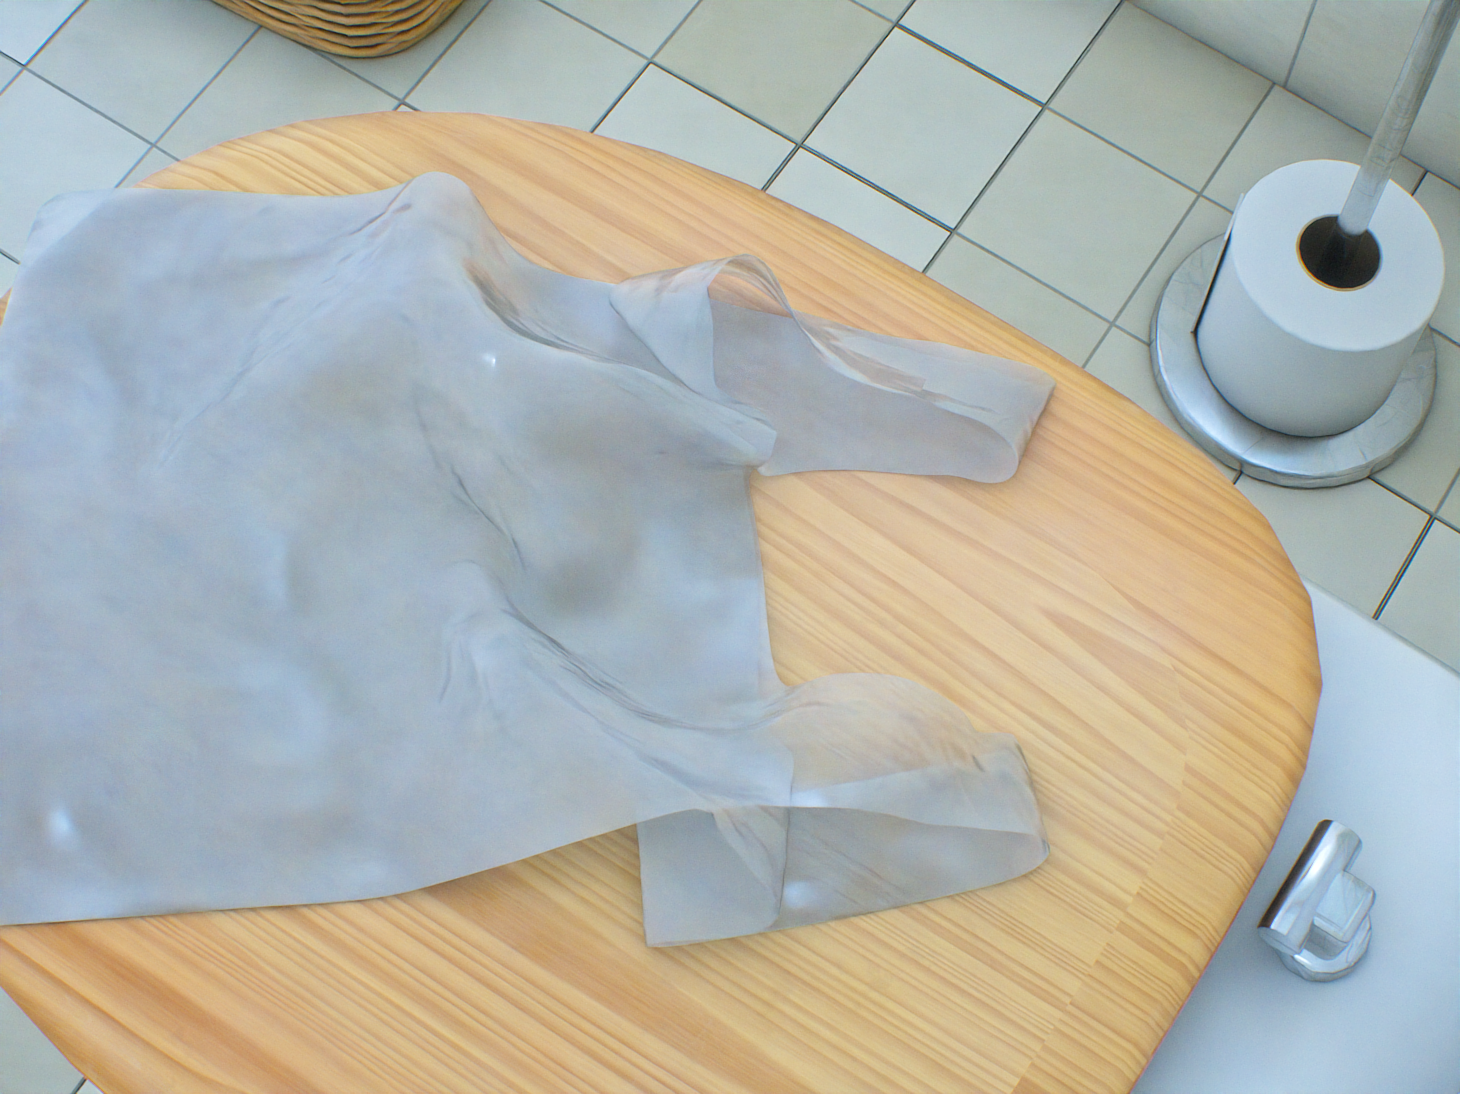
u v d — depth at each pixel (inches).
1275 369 49.70
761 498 31.87
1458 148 53.72
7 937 29.52
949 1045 29.12
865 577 31.46
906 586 31.42
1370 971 31.38
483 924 29.60
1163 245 54.08
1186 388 52.13
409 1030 29.07
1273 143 55.21
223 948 29.42
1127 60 56.01
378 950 29.45
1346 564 51.14
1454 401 52.71
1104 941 29.65
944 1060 29.05
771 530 31.70
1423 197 54.75
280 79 55.41
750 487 31.93
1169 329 52.69
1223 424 51.81
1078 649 31.13
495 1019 29.15
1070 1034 29.20
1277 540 32.12
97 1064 29.04
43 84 55.32
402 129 34.12
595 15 56.21
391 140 33.98
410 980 29.31
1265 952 31.47
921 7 56.47
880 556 31.58
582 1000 29.26
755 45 55.95
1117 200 54.51
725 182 34.03
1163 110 55.49
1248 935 31.56
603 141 34.28
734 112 55.22
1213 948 29.92
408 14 54.19
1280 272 48.86
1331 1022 31.11
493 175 33.76
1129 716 30.79
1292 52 54.57
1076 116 55.36
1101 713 30.80
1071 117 55.35
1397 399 52.12
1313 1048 30.97
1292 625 31.43
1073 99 55.55
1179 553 31.71
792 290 33.11
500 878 29.83
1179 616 31.34
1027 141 55.07
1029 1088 28.94
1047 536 31.73
